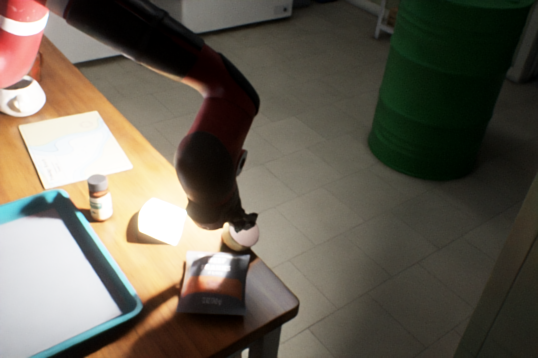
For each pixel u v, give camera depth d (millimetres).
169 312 1038
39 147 1413
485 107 2587
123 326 1003
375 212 2524
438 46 2393
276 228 2369
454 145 2663
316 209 2500
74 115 1552
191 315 1037
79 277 1080
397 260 2282
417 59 2482
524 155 3058
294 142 2941
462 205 2631
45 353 910
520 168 2946
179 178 810
